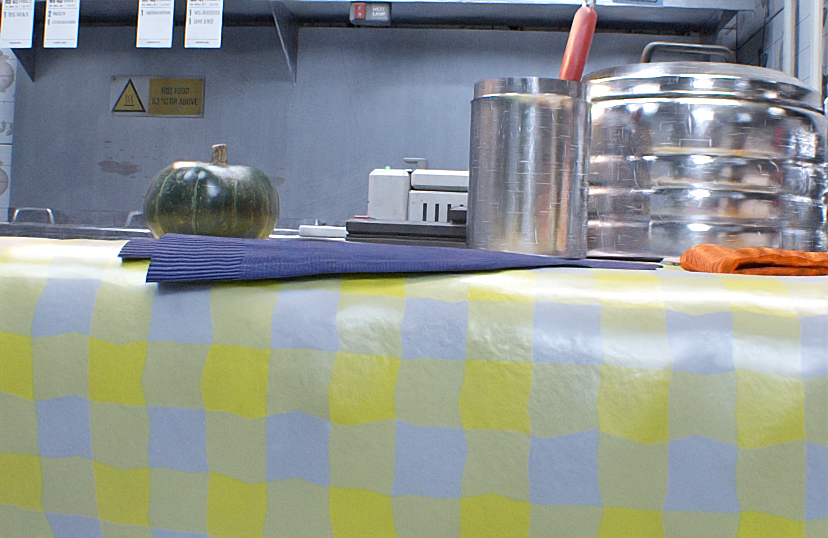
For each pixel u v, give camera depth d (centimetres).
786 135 100.6
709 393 25.7
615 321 26.7
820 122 104.0
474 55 218.0
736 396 25.6
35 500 28.9
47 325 28.3
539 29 219.9
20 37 195.9
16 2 196.1
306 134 222.5
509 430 26.1
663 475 25.4
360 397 26.7
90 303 28.4
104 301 28.4
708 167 99.6
